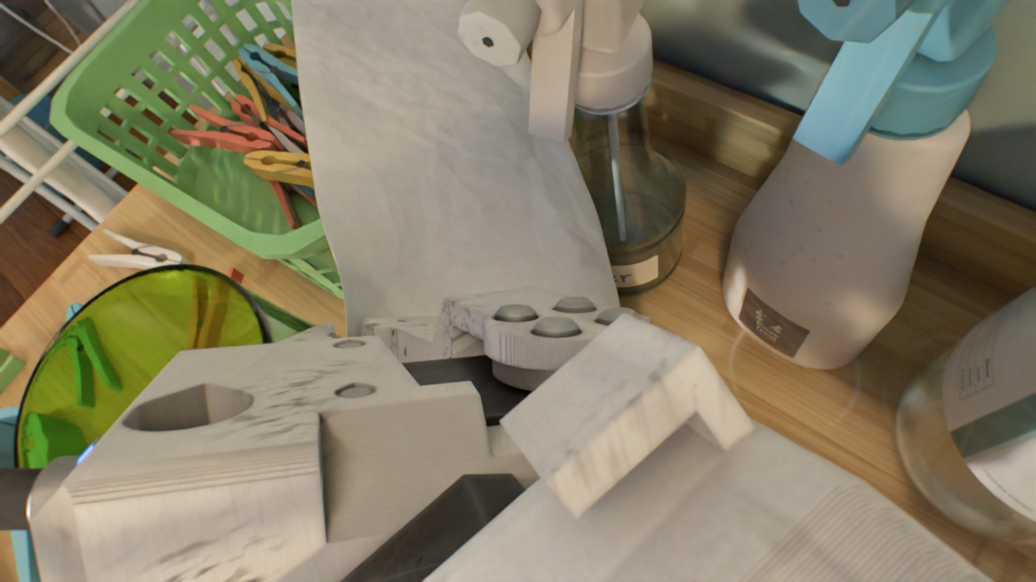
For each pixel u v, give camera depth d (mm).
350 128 171
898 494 262
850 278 214
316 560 53
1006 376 183
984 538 249
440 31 220
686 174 347
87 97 347
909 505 260
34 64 1676
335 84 181
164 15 366
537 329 75
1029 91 220
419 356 117
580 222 203
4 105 1163
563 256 194
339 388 67
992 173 259
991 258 274
